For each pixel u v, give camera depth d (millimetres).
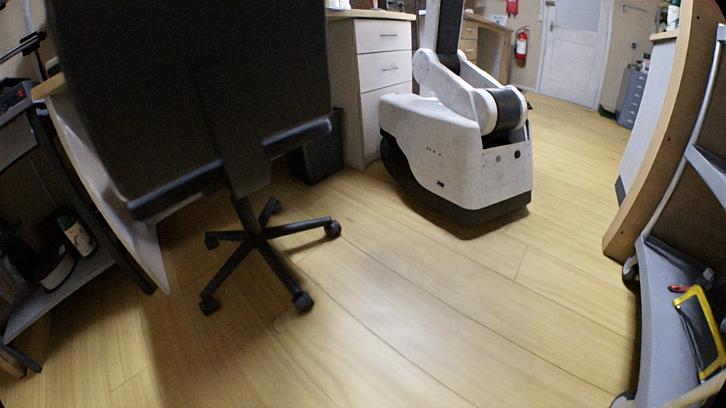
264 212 849
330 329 585
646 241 455
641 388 191
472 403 391
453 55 862
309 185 1165
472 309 585
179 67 241
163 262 801
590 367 364
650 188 427
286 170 1325
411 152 877
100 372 397
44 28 340
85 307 580
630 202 509
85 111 174
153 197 331
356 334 569
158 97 240
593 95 2191
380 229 882
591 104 2266
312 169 1111
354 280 710
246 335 571
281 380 474
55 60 233
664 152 359
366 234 867
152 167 273
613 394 283
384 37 955
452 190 773
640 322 388
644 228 451
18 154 240
